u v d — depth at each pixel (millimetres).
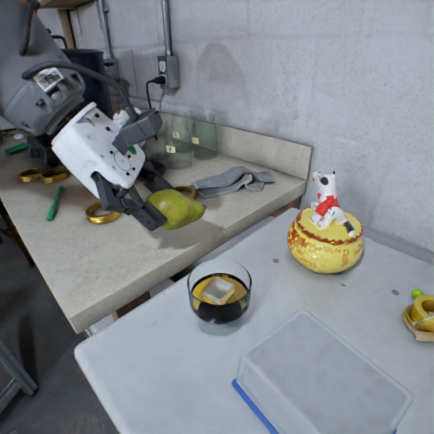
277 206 656
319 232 427
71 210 607
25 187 722
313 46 577
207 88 852
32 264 1751
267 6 610
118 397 301
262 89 715
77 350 353
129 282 417
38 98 274
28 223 564
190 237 513
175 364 336
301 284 448
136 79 1112
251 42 679
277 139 730
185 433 270
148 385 313
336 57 553
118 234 525
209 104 874
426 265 476
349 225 423
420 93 474
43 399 1060
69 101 303
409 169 539
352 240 413
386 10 458
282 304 414
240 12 665
